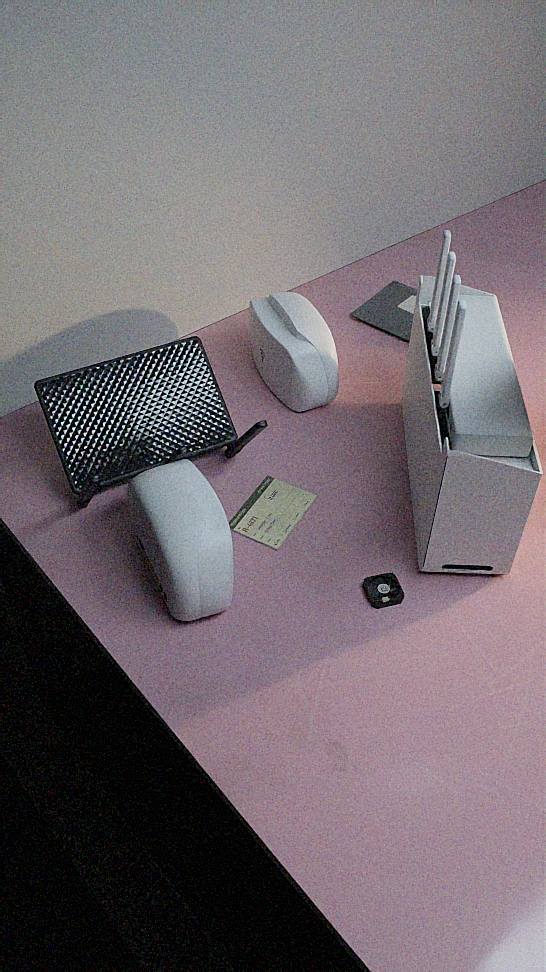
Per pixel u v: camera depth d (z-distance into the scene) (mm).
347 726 894
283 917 1334
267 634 973
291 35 1178
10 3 917
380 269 1527
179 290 1312
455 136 1527
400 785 848
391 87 1357
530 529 1093
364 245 1535
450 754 873
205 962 1492
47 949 1496
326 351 1196
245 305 1425
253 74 1175
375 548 1067
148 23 1033
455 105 1480
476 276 1517
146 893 1574
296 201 1365
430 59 1377
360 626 983
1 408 1220
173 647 959
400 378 1307
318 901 769
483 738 886
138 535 1038
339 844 806
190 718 897
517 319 1425
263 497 1119
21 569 2110
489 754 873
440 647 965
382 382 1300
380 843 807
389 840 809
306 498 1119
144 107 1096
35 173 1050
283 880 1375
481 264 1547
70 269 1163
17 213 1065
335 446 1197
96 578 1026
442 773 858
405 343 1371
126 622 982
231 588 960
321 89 1267
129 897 1568
